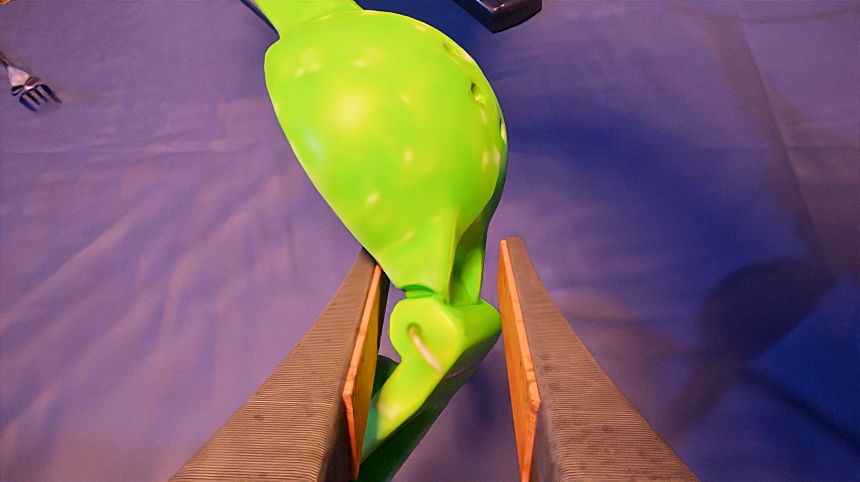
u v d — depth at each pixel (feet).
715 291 1.018
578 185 1.182
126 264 1.189
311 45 0.336
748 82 1.296
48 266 1.208
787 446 0.865
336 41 0.333
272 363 1.029
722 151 1.193
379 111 0.316
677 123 1.249
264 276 1.137
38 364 1.078
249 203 1.248
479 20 1.506
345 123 0.315
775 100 1.257
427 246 0.340
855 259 1.025
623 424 0.231
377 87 0.319
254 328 1.073
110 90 1.522
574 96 1.329
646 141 1.230
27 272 1.205
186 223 1.235
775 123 1.220
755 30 1.391
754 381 0.923
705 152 1.196
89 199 1.305
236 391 1.006
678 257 1.064
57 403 1.029
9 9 1.806
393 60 0.327
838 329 0.957
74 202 1.305
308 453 0.216
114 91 1.517
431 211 0.336
